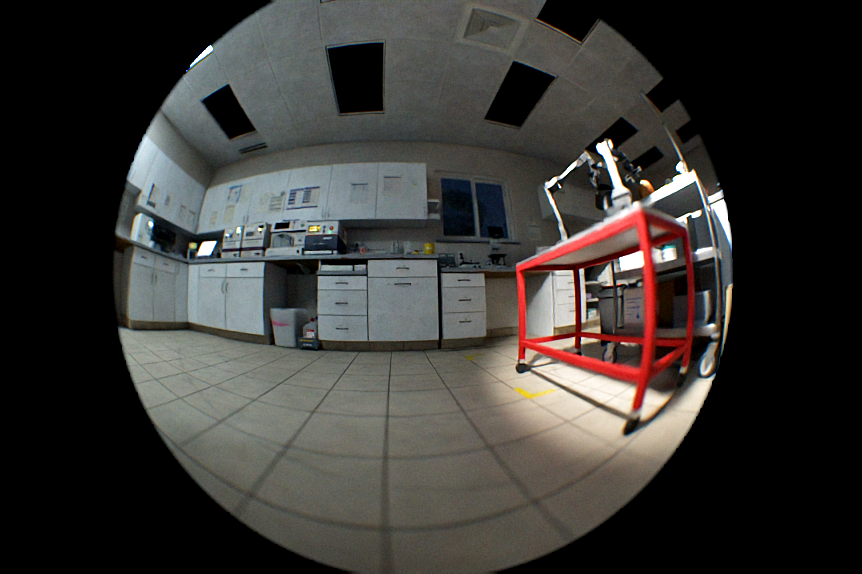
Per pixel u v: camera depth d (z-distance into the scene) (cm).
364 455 50.8
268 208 240.0
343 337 206.0
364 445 56.6
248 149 254.3
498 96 211.9
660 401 36.4
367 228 284.4
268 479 27.2
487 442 56.9
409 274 221.2
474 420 73.9
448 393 105.3
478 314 223.7
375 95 213.7
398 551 13.8
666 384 43.8
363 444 57.1
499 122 261.2
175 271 157.8
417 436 64.2
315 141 282.9
